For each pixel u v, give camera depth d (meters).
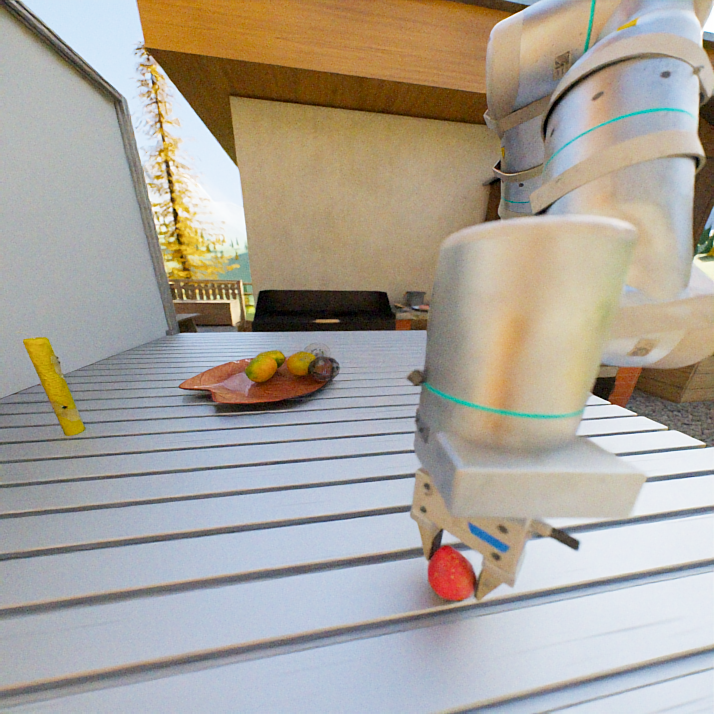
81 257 0.755
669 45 0.202
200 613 0.209
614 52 0.214
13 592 0.220
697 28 0.207
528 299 0.123
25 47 0.624
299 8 1.340
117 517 0.290
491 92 0.317
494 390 0.138
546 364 0.128
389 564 0.247
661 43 0.203
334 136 1.790
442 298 0.156
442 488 0.141
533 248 0.118
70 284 0.720
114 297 0.872
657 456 0.409
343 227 1.997
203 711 0.162
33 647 0.188
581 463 0.133
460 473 0.125
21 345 0.598
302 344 1.051
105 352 0.829
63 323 0.697
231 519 0.290
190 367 0.765
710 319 0.186
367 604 0.217
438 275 0.163
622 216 0.203
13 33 0.600
